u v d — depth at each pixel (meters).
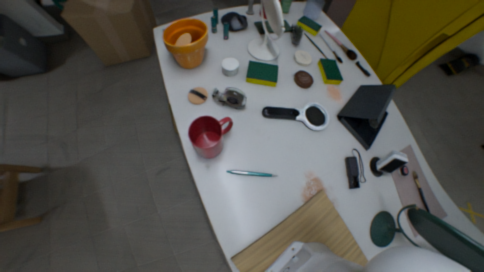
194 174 0.479
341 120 0.561
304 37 0.690
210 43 0.630
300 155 0.522
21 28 1.317
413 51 0.754
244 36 0.656
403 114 1.594
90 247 0.972
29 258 0.923
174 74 0.573
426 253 0.122
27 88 1.306
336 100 0.597
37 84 1.329
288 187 0.490
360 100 0.548
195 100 0.535
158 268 0.995
